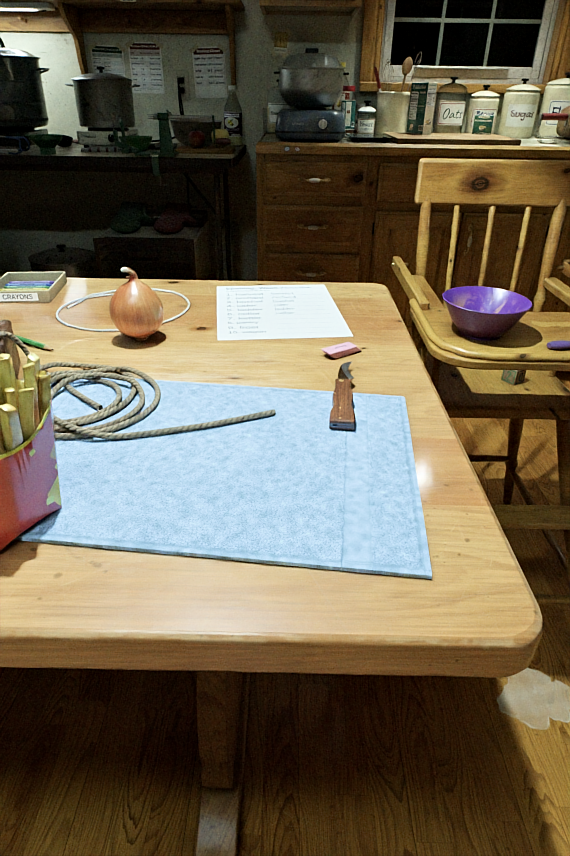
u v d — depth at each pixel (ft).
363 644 1.321
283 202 7.483
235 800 3.071
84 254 8.499
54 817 3.186
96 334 2.920
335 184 7.298
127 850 3.053
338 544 1.571
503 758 3.503
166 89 8.564
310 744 3.561
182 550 1.542
